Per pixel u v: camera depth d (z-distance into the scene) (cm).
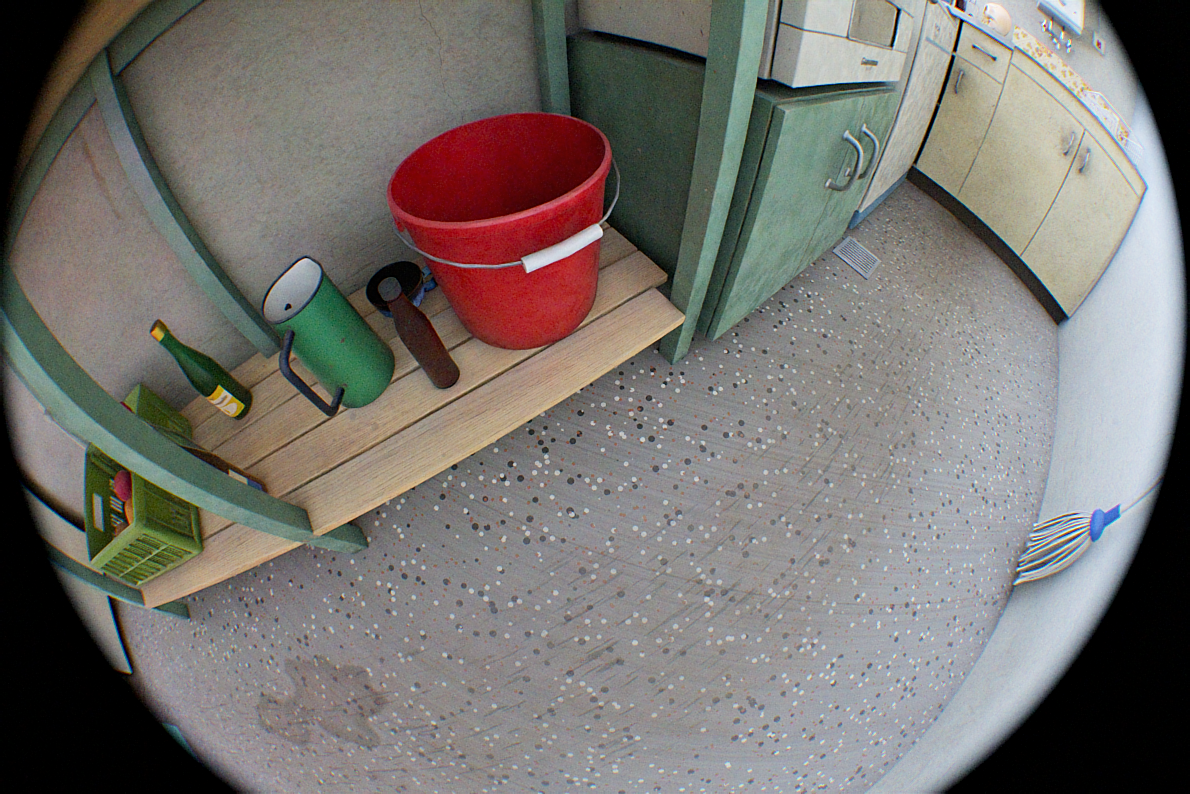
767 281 64.2
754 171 40.3
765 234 49.3
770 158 37.5
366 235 60.8
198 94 24.7
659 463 59.1
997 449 48.5
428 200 50.9
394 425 47.7
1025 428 48.7
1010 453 46.5
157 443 16.2
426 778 19.8
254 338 50.4
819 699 28.3
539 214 35.1
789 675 33.1
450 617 42.7
